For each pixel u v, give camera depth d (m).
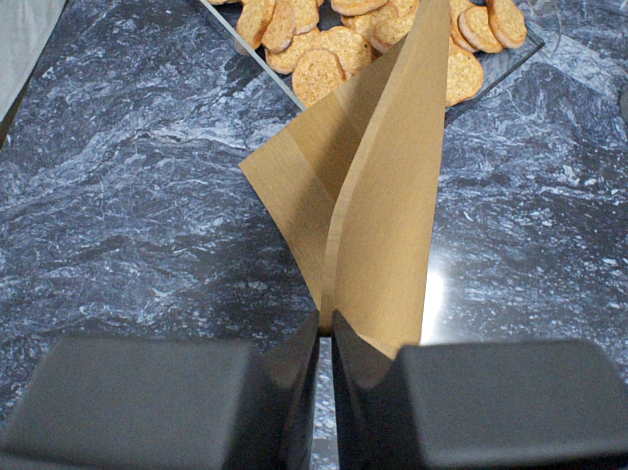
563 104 0.332
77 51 0.399
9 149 0.390
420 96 0.153
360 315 0.184
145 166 0.366
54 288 0.358
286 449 0.050
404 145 0.154
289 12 0.317
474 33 0.304
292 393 0.062
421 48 0.139
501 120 0.336
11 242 0.371
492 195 0.327
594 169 0.320
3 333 0.357
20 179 0.382
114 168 0.370
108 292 0.351
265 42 0.337
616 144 0.321
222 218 0.349
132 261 0.353
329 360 0.320
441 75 0.176
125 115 0.378
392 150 0.145
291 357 0.083
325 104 0.279
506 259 0.317
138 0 0.401
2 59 0.363
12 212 0.377
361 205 0.137
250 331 0.331
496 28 0.308
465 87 0.315
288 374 0.070
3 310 0.361
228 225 0.348
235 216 0.348
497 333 0.309
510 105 0.337
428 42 0.144
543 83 0.337
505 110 0.337
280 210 0.327
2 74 0.371
